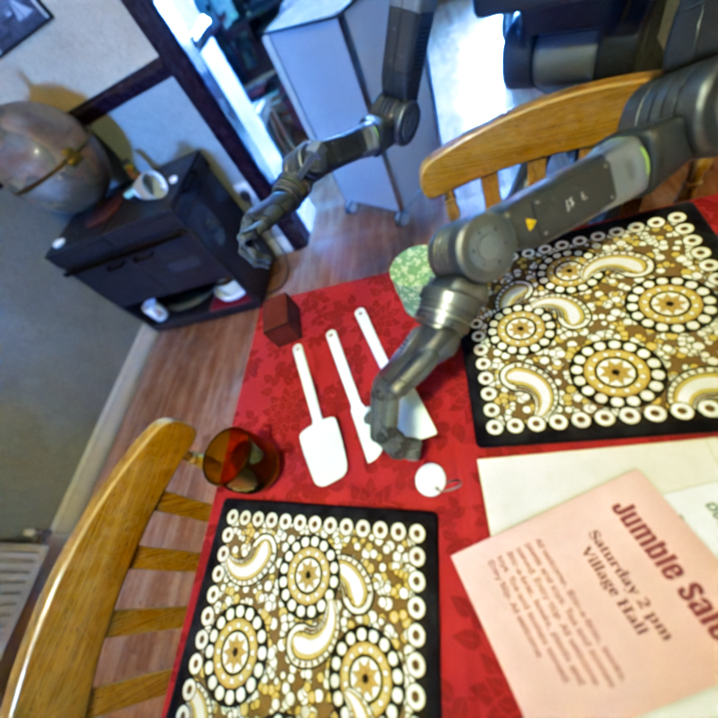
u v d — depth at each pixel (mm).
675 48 381
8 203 1550
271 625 401
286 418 545
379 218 1910
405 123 780
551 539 343
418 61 714
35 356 1560
